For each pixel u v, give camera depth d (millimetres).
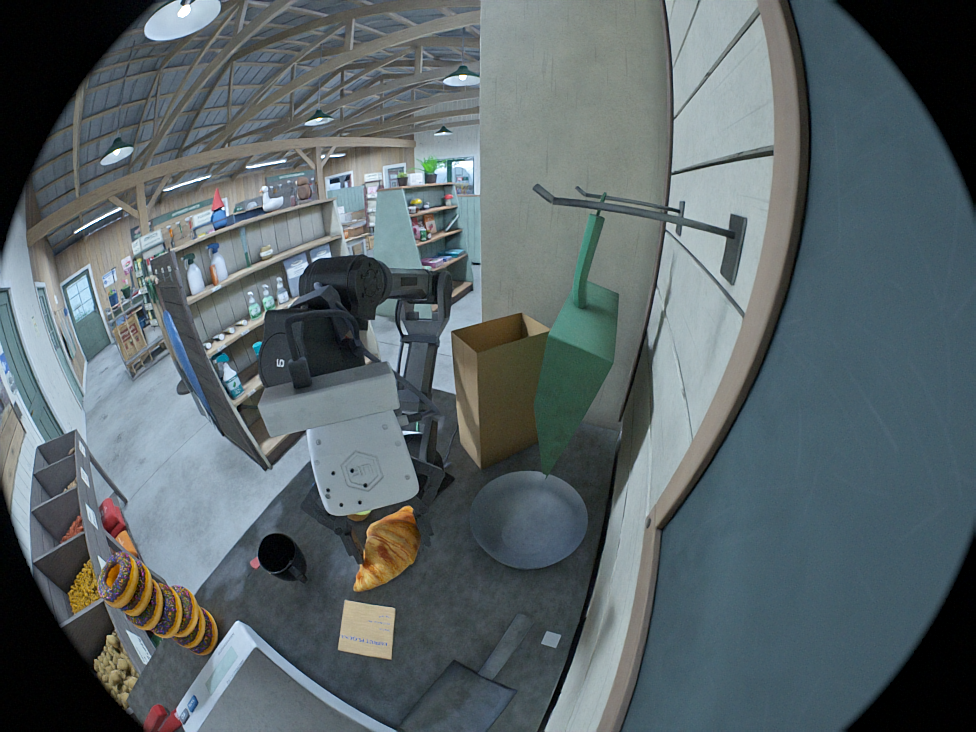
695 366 217
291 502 538
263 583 375
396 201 2654
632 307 584
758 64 63
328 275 266
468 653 334
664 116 364
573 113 420
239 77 2179
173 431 1746
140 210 1915
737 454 100
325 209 1954
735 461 100
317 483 265
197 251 1147
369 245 6640
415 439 510
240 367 1640
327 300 233
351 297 271
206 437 1760
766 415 84
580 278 390
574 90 392
